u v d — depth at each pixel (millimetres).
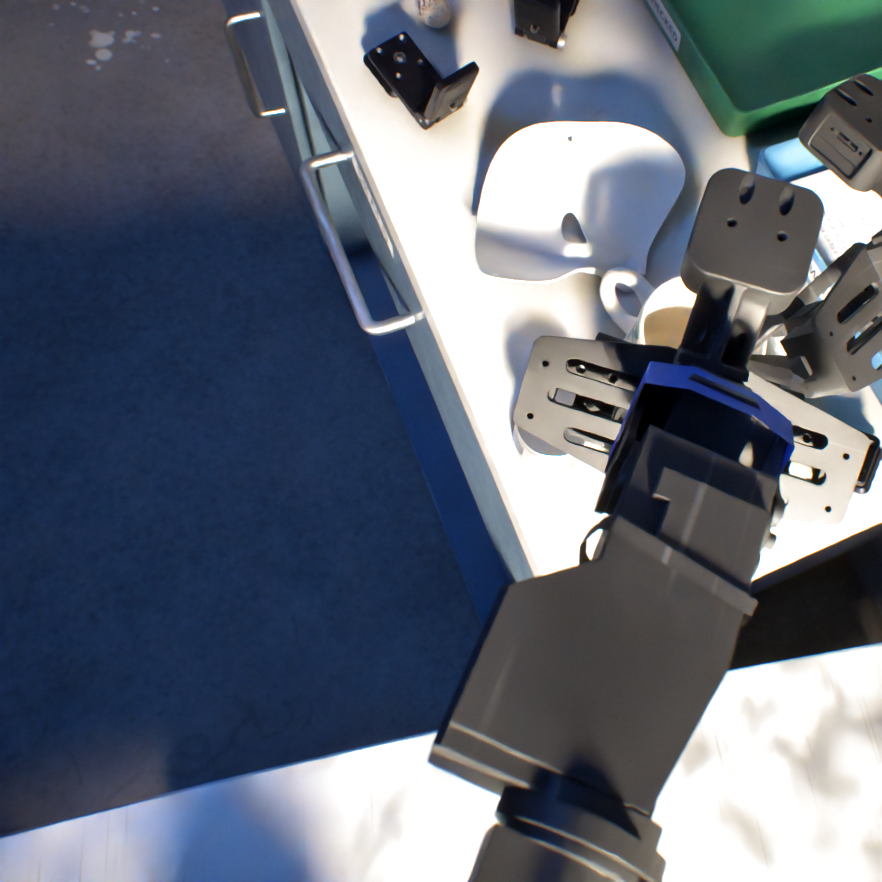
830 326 447
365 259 1583
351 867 589
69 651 1391
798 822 633
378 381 1620
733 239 357
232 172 1753
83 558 1444
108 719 1362
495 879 228
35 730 1347
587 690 247
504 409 654
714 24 826
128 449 1518
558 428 408
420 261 694
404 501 1539
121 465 1506
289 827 594
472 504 1433
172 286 1643
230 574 1459
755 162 773
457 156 737
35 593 1417
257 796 598
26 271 1620
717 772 638
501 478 635
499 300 689
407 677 1430
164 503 1490
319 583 1470
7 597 1410
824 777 647
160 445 1527
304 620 1445
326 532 1503
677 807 626
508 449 642
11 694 1361
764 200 363
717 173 365
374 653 1438
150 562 1452
